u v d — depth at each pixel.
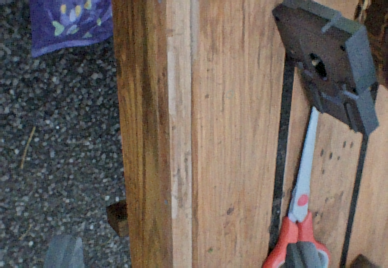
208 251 0.439
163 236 0.427
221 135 0.393
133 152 0.467
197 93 0.364
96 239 1.505
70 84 1.251
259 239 0.472
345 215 0.533
